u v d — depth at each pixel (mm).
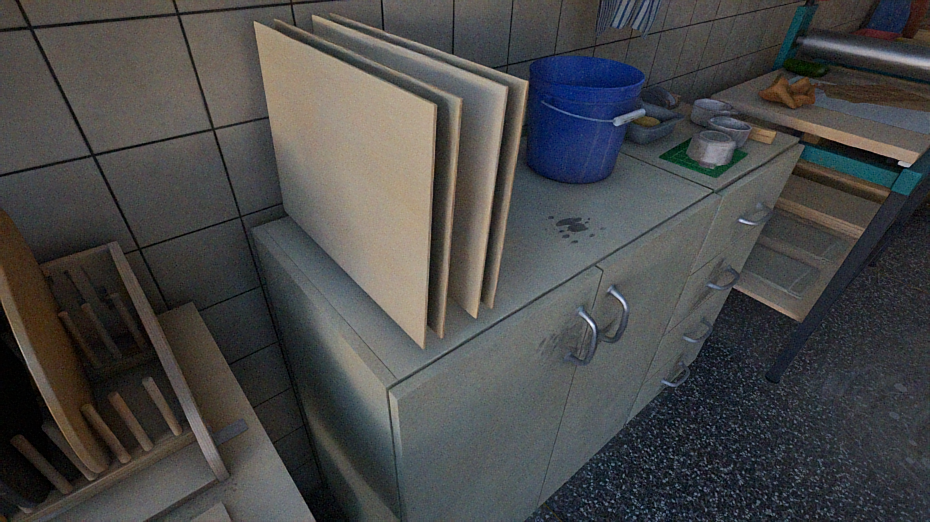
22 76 533
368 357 576
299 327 787
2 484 394
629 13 1045
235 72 671
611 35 1179
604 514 1313
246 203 779
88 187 626
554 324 713
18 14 507
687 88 1581
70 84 563
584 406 1044
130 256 703
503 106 444
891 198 1236
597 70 986
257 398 1014
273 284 819
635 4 1035
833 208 2071
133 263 711
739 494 1369
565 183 948
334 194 610
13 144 556
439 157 454
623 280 810
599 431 1259
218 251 789
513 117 475
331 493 1338
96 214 647
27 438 498
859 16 2399
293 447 1177
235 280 837
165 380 648
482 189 507
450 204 466
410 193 464
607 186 943
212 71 652
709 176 990
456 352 591
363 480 868
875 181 1205
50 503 495
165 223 712
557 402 908
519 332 650
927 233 2520
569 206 877
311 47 525
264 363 978
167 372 555
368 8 749
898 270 2251
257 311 901
